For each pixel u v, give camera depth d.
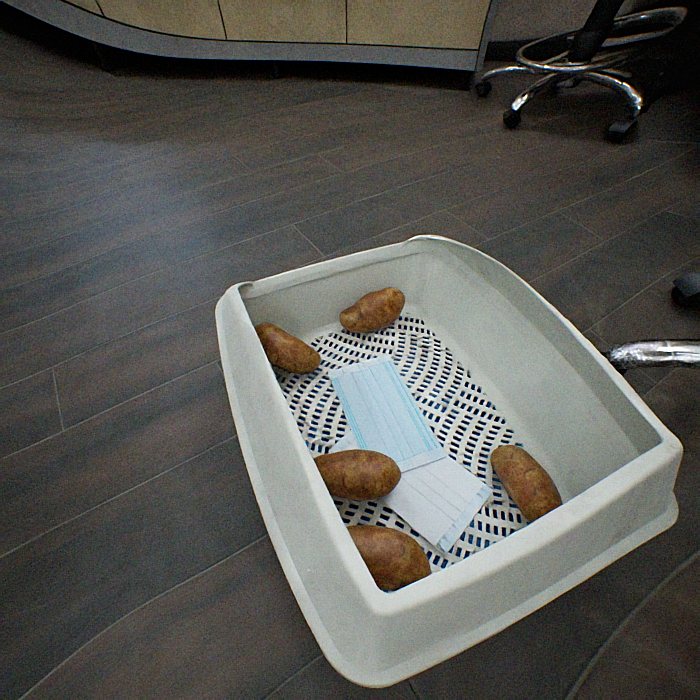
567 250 0.854
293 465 0.302
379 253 0.585
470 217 0.938
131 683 0.391
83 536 0.478
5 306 0.764
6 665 0.414
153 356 0.672
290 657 0.398
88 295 0.778
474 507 0.437
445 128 1.308
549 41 1.444
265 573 0.455
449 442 0.497
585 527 0.266
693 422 0.572
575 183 1.067
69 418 0.593
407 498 0.446
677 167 1.110
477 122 1.356
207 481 0.529
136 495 0.516
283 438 0.317
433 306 0.630
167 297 0.768
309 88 1.622
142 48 1.749
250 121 1.370
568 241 0.877
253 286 0.537
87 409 0.603
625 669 0.398
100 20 1.736
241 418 0.401
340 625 0.263
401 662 0.265
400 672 0.265
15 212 1.004
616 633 0.411
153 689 0.387
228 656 0.398
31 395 0.621
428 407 0.530
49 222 0.972
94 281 0.807
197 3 1.581
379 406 0.523
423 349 0.597
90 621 0.422
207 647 0.404
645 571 0.446
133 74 1.860
